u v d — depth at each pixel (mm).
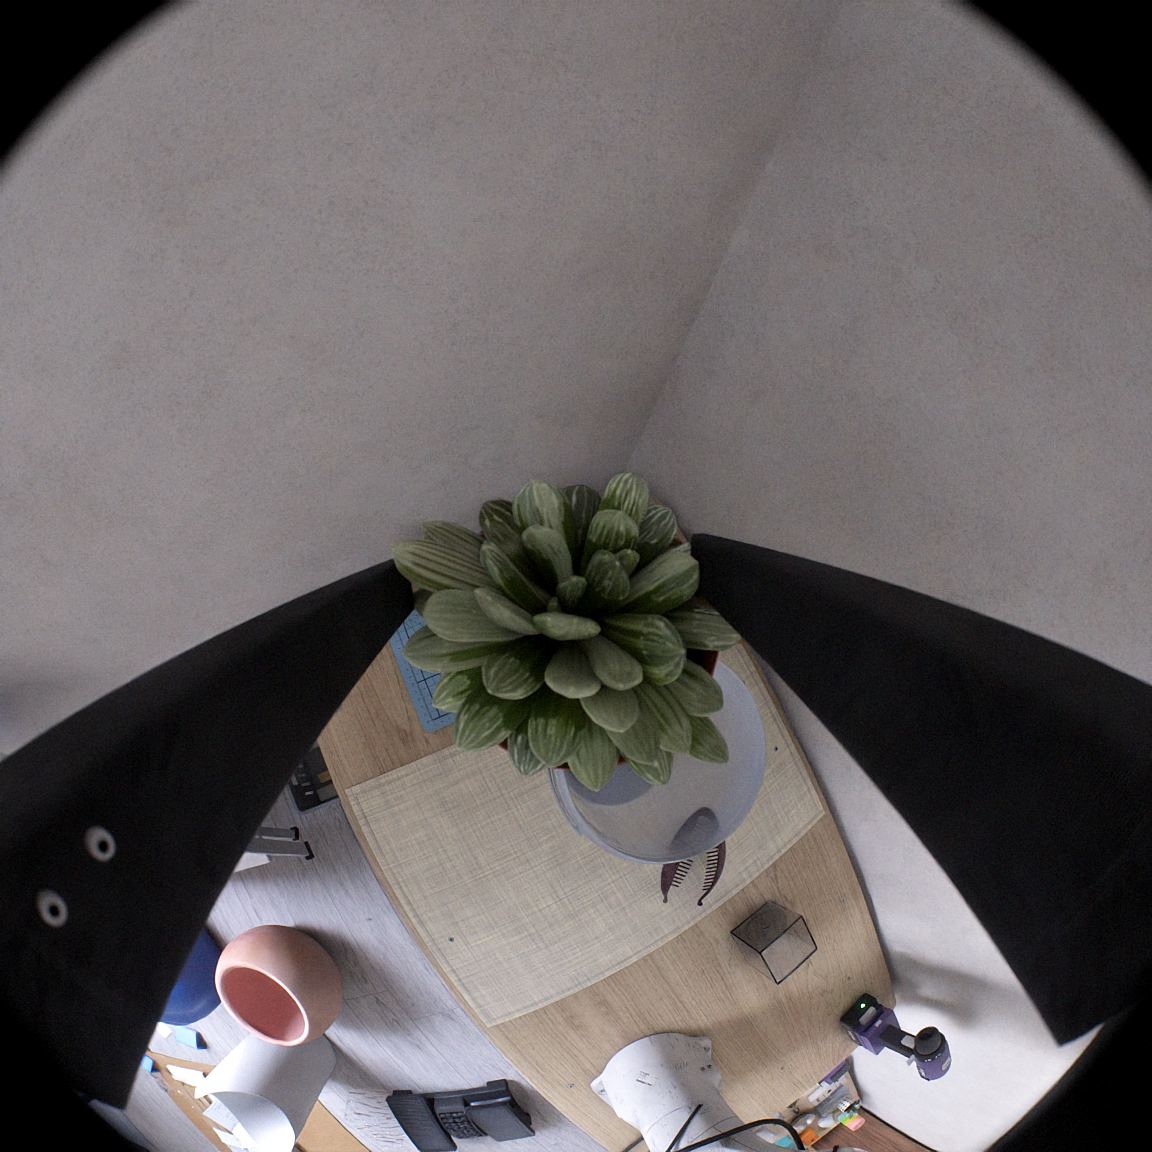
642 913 386
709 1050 292
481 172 174
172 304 134
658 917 386
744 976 356
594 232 256
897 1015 326
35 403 89
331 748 404
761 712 511
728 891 408
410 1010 753
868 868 425
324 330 233
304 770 988
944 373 195
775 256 274
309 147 104
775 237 260
